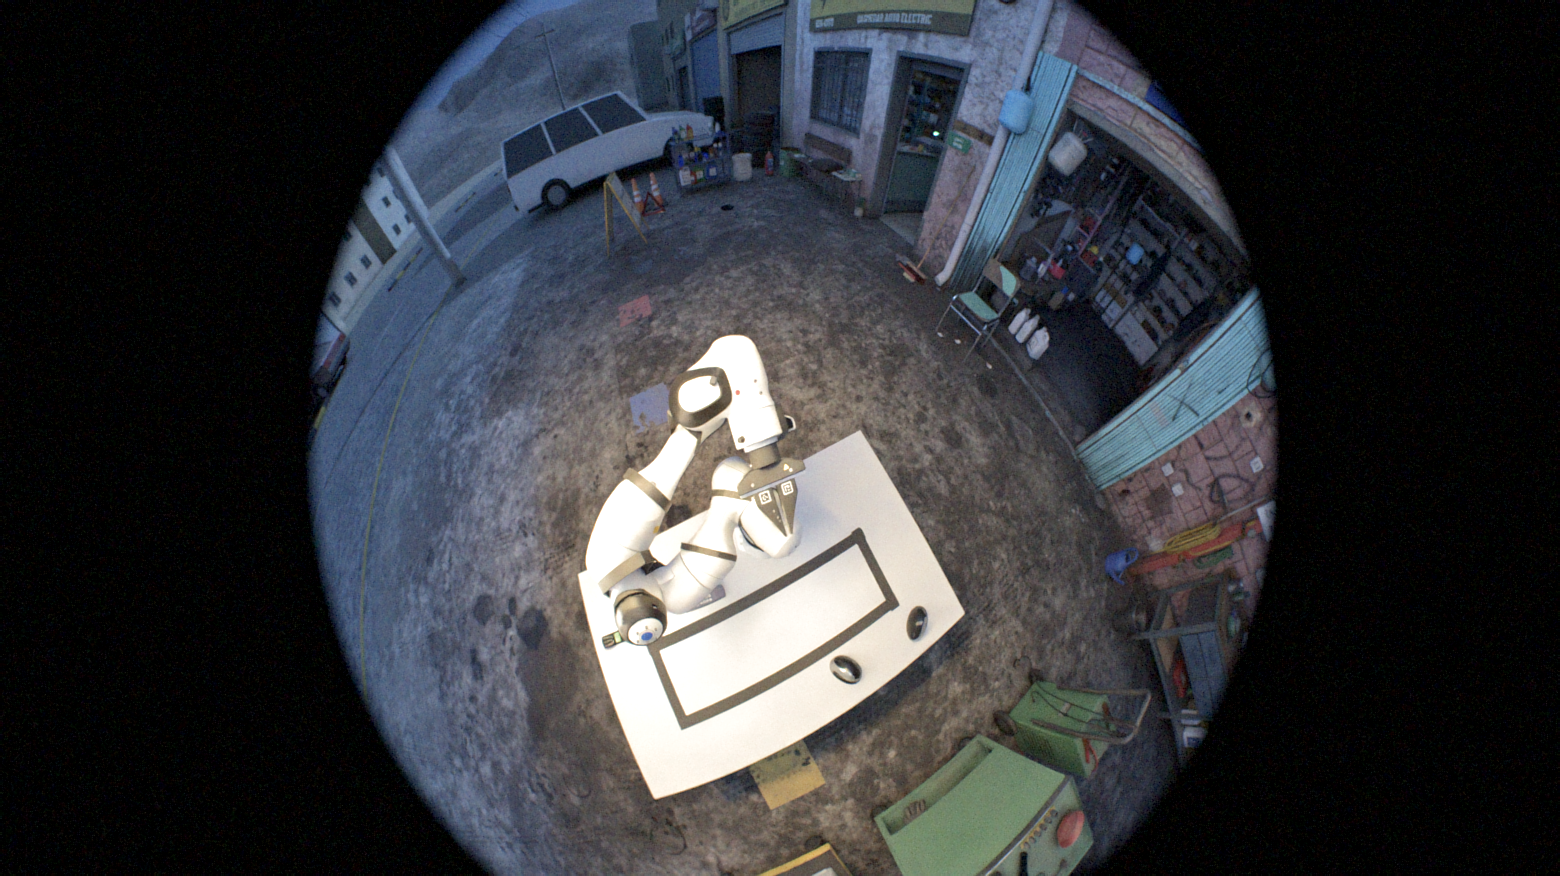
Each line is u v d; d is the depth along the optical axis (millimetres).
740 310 2448
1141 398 1280
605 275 2753
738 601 847
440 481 1551
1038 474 1867
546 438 1819
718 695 715
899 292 2709
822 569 903
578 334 2311
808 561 913
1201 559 842
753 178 4176
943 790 897
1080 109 790
